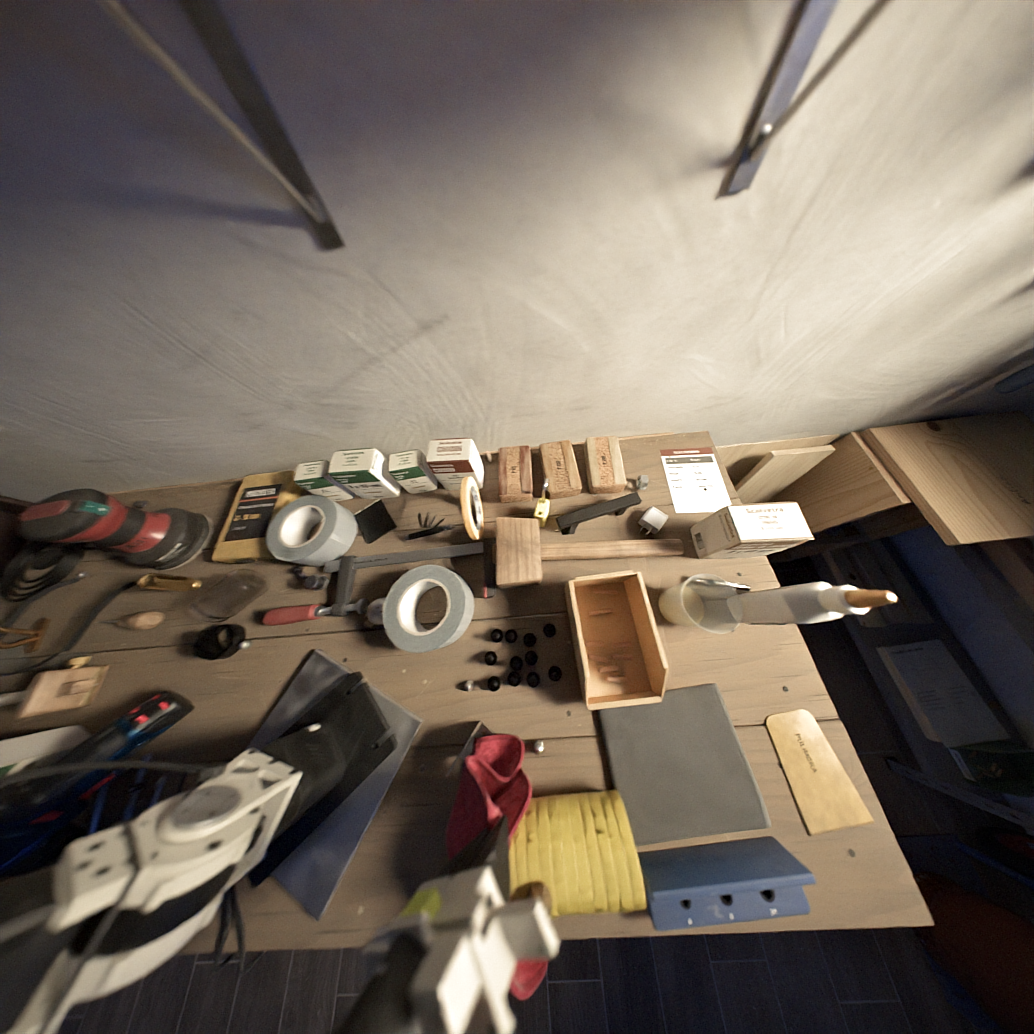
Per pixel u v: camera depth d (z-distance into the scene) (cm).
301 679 37.8
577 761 32.7
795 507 33.9
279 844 30.2
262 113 18.6
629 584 38.2
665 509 45.2
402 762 34.0
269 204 22.7
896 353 41.9
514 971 23.3
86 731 37.9
